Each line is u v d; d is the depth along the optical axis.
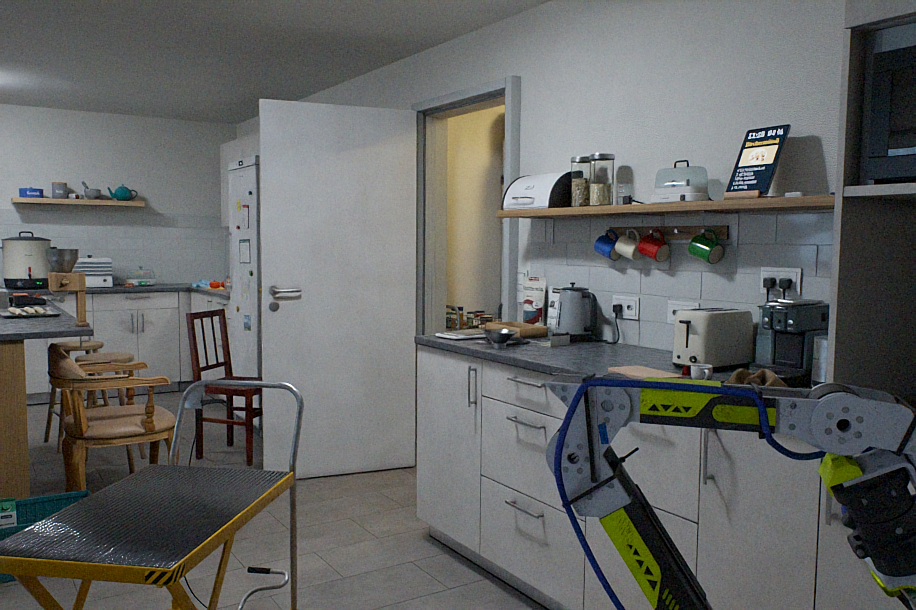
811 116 2.487
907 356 1.965
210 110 6.626
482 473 3.024
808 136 2.498
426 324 4.589
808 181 2.504
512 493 2.863
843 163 1.757
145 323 6.559
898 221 1.895
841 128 1.758
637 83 3.106
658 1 2.999
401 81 4.712
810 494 1.856
